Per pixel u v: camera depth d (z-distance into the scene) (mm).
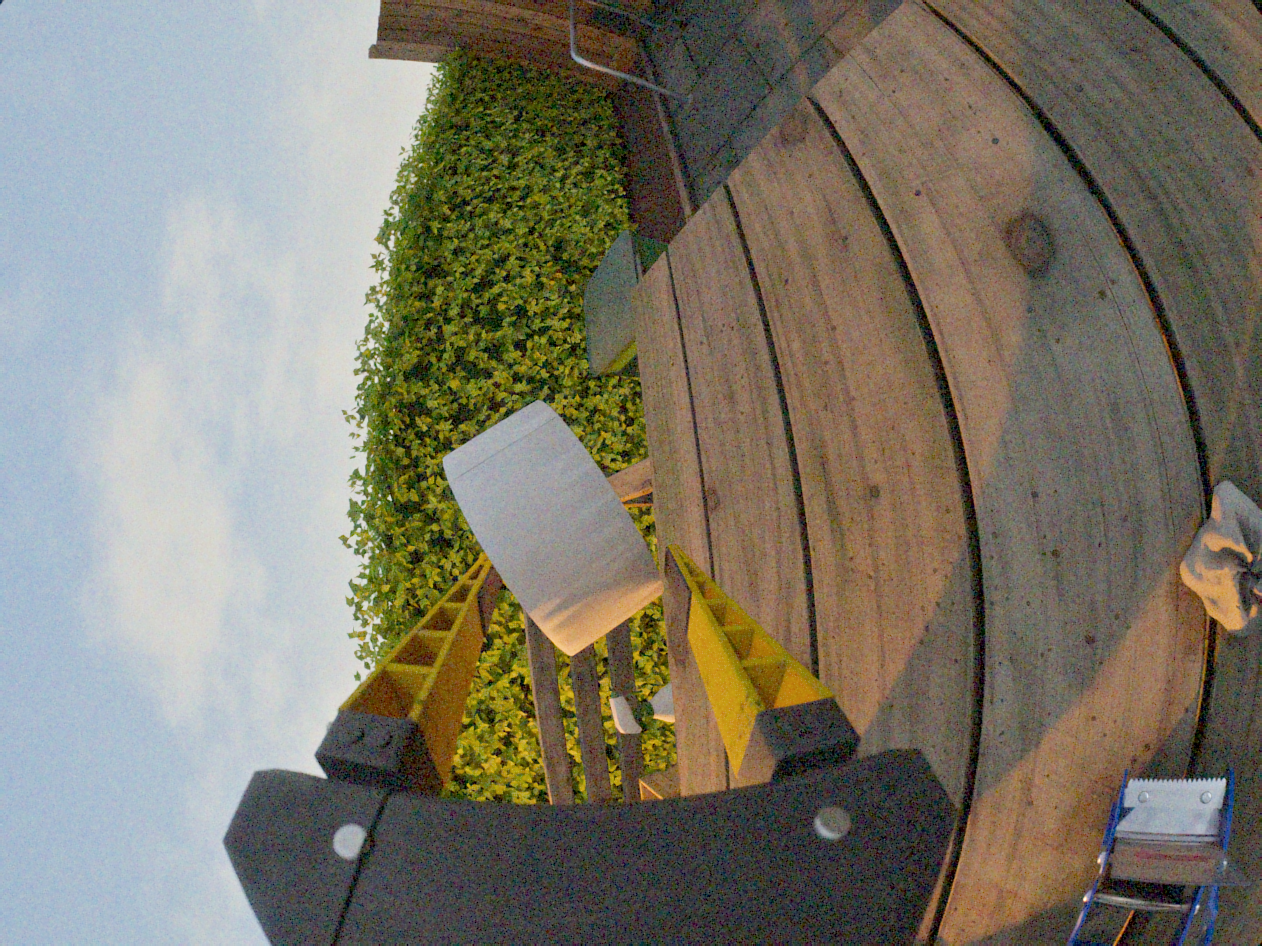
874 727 226
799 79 959
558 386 1729
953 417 201
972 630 176
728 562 383
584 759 871
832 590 273
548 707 863
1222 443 56
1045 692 129
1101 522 114
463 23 1563
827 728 66
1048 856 93
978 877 125
